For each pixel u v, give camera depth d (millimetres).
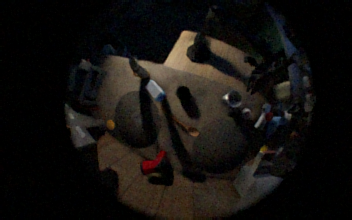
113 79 491
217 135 440
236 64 674
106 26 744
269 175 123
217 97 468
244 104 462
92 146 90
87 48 671
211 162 420
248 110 406
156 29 1493
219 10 248
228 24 265
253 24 1170
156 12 1590
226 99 374
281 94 558
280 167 322
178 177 357
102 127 200
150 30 1495
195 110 462
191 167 422
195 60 669
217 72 666
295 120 368
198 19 1517
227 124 446
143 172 244
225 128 444
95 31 659
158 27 1500
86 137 90
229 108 460
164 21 1523
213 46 695
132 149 435
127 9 775
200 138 440
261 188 79
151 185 243
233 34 1462
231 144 432
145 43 1449
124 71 495
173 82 480
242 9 1097
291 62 291
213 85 476
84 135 89
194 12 1557
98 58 524
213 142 436
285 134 377
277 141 421
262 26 893
